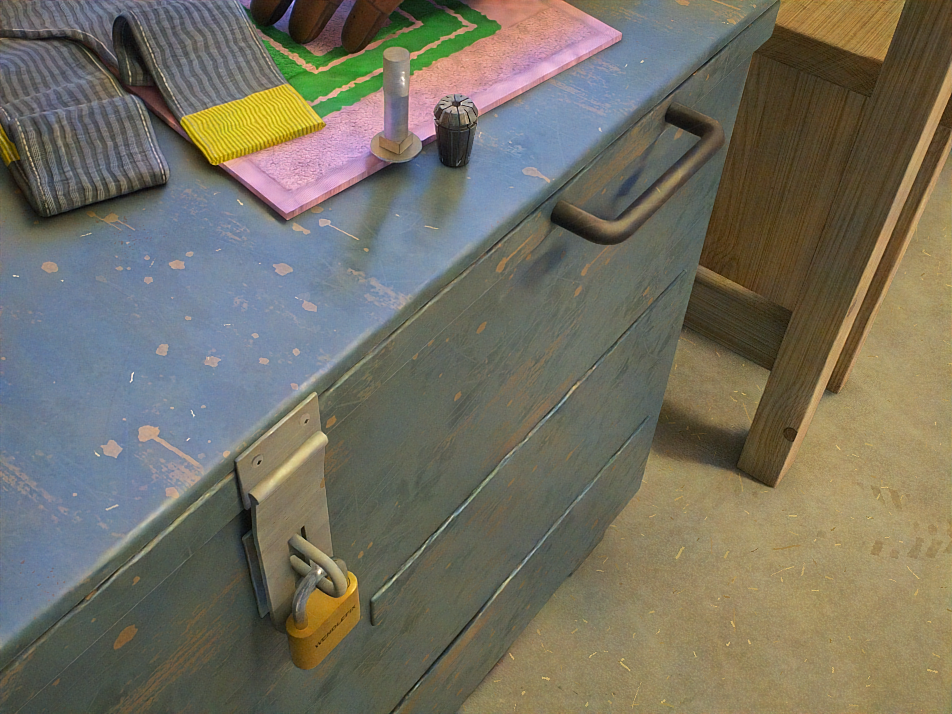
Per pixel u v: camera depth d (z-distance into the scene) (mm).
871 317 1103
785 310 996
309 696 601
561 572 943
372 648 647
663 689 957
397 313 456
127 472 394
